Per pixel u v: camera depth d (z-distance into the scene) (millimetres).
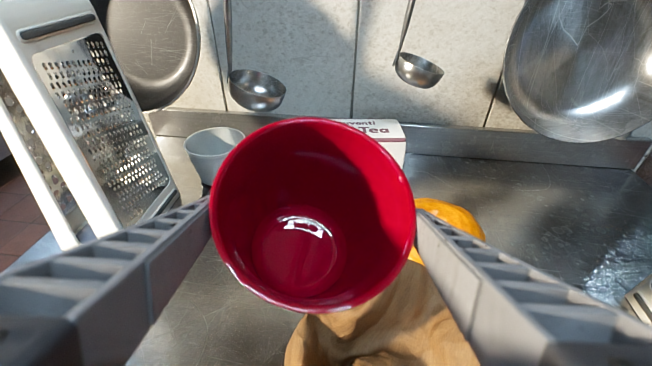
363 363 244
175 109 532
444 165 500
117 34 394
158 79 409
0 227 1649
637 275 338
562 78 358
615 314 74
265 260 206
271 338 280
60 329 57
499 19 412
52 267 79
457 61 447
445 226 126
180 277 105
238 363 264
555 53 350
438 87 471
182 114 534
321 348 256
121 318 74
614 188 458
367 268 157
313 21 440
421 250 131
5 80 272
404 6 416
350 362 251
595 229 392
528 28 343
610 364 58
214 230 124
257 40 463
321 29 444
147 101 402
